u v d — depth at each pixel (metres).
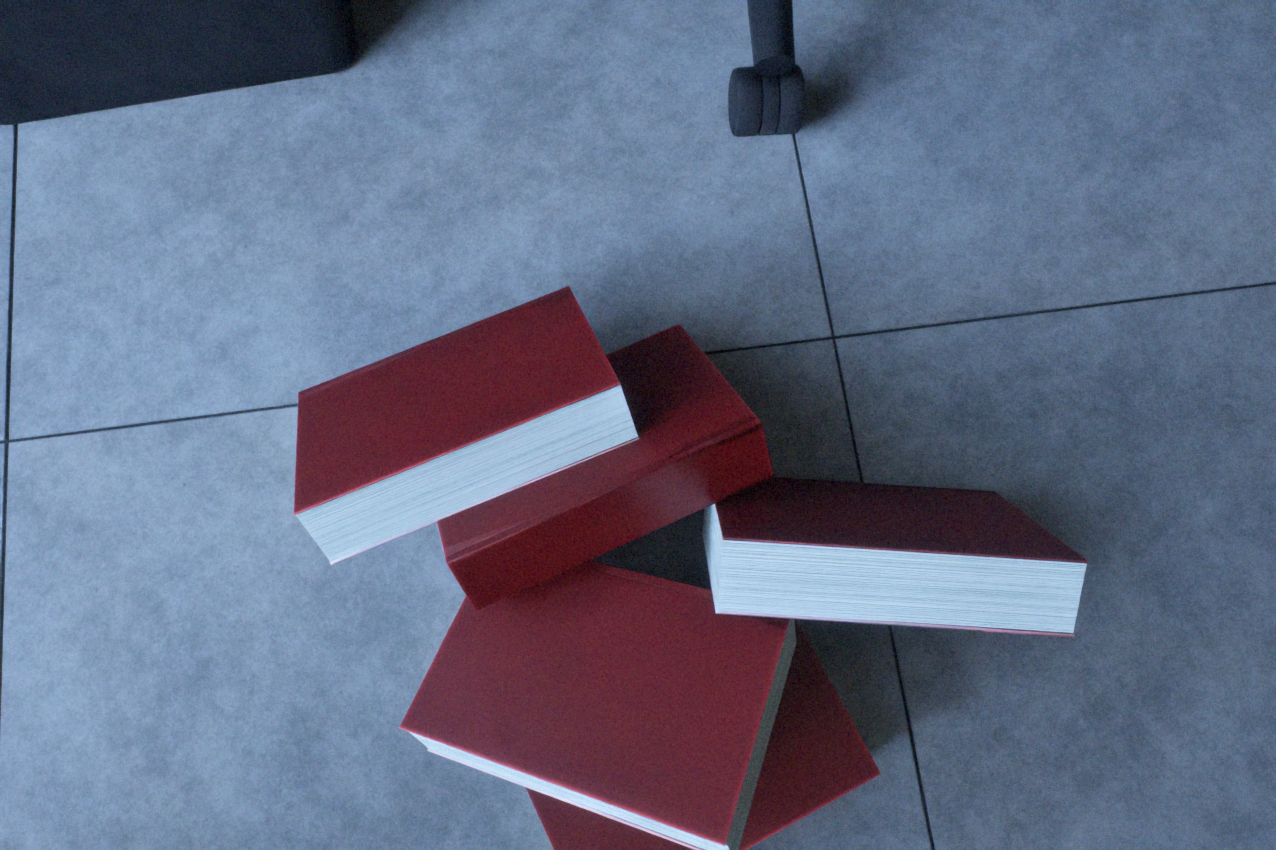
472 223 0.656
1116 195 0.662
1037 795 0.566
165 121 0.675
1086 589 0.596
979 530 0.504
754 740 0.452
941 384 0.629
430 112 0.677
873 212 0.659
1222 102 0.680
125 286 0.644
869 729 0.575
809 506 0.531
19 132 0.673
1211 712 0.578
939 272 0.648
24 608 0.592
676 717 0.467
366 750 0.572
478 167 0.666
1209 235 0.655
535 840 0.560
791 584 0.473
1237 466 0.616
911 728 0.576
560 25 0.695
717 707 0.466
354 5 0.698
